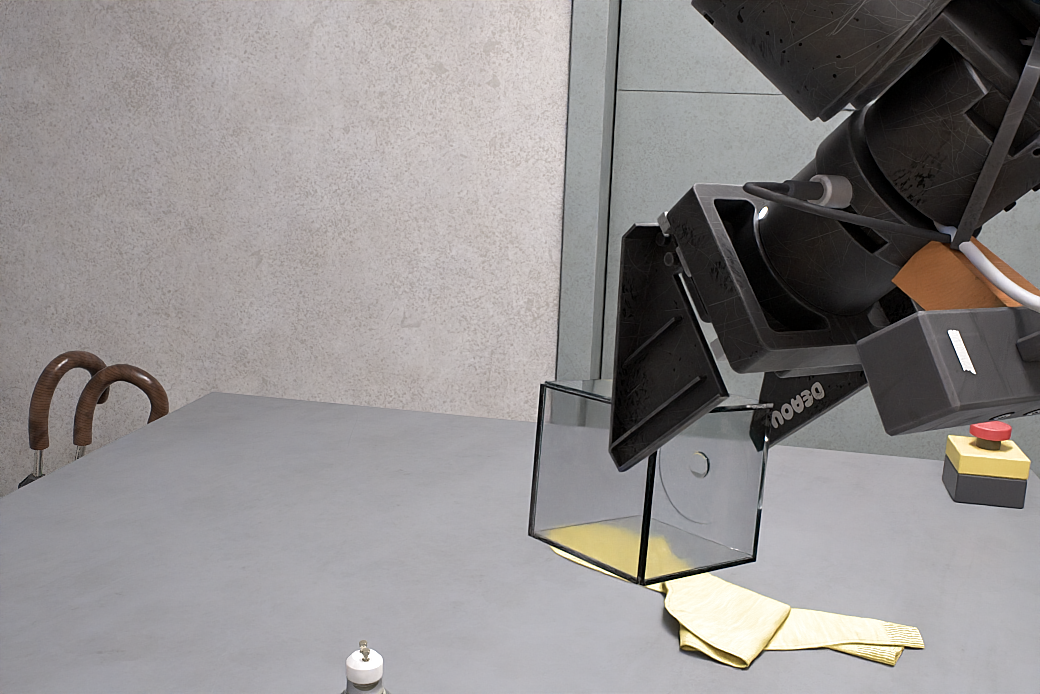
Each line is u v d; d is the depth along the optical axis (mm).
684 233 375
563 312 1433
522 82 1383
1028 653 741
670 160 1518
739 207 386
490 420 1272
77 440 1359
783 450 1193
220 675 676
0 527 900
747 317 350
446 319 1475
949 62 305
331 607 774
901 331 283
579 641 736
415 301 1478
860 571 870
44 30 1485
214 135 1475
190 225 1512
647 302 406
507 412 1491
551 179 1405
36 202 1547
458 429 1231
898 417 285
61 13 1474
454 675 685
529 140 1398
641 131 1516
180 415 1248
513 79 1384
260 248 1501
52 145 1522
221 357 1551
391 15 1394
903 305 403
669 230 384
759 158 1495
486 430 1231
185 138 1484
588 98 1363
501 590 812
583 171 1385
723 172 1508
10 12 1488
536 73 1377
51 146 1523
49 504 955
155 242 1528
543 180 1407
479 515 965
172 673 676
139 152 1501
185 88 1467
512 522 951
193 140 1482
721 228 366
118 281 1552
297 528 920
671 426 397
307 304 1508
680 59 1484
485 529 932
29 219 1555
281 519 939
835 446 1569
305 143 1454
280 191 1476
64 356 1306
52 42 1486
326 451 1133
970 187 313
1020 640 760
